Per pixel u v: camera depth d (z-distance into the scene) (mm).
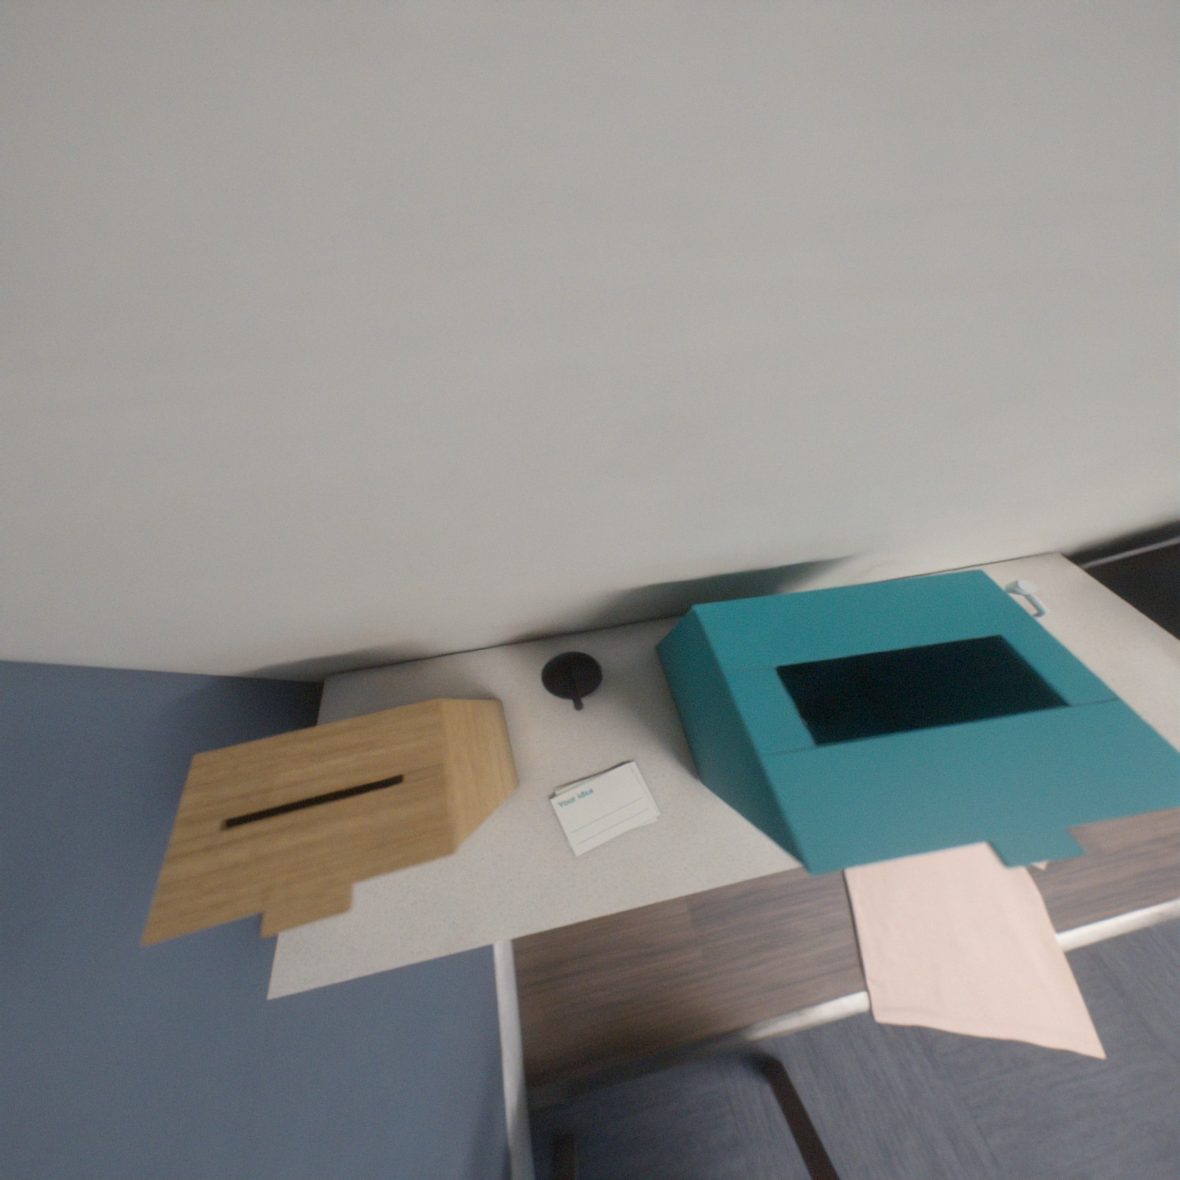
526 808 338
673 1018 716
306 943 285
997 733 202
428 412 105
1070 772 190
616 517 186
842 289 92
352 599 226
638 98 57
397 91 52
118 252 63
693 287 85
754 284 87
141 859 253
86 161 53
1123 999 726
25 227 58
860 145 67
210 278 68
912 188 74
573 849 317
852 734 370
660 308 88
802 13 52
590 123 58
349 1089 353
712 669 241
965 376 132
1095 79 64
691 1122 643
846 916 802
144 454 101
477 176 62
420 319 81
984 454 193
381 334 83
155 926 178
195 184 57
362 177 59
